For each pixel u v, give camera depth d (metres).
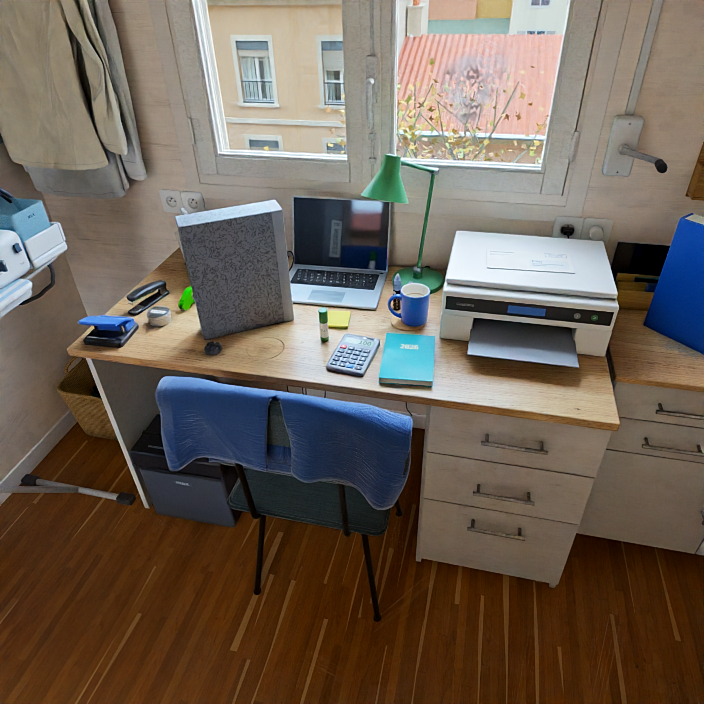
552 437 1.309
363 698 1.450
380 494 1.105
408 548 1.805
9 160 1.861
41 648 1.574
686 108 1.394
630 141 1.430
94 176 1.821
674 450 1.430
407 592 1.683
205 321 1.467
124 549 1.828
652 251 1.563
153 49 1.617
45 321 2.103
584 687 1.458
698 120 1.403
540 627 1.588
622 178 1.526
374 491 1.109
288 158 1.710
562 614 1.617
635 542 1.716
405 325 1.526
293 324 1.552
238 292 1.456
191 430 1.171
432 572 1.735
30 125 1.697
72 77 1.551
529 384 1.318
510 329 1.433
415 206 1.707
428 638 1.570
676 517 1.614
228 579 1.732
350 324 1.545
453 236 1.740
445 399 1.283
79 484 2.056
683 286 1.405
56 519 1.932
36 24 1.518
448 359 1.405
